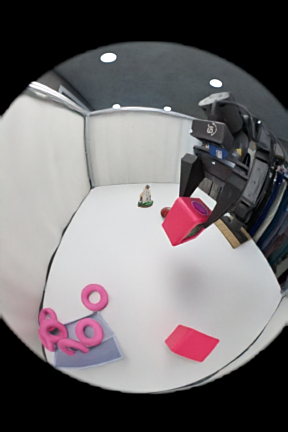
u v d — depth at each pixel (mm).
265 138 78
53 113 127
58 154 269
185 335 79
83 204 523
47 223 240
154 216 455
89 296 182
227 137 61
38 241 194
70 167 384
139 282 231
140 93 929
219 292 187
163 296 201
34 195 175
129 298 195
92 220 417
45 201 241
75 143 384
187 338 72
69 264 242
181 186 172
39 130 113
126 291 209
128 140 579
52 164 246
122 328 130
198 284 219
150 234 370
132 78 458
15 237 100
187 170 148
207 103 62
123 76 387
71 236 333
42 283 152
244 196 280
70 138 322
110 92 772
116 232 370
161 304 184
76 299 164
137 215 457
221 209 120
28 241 149
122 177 755
